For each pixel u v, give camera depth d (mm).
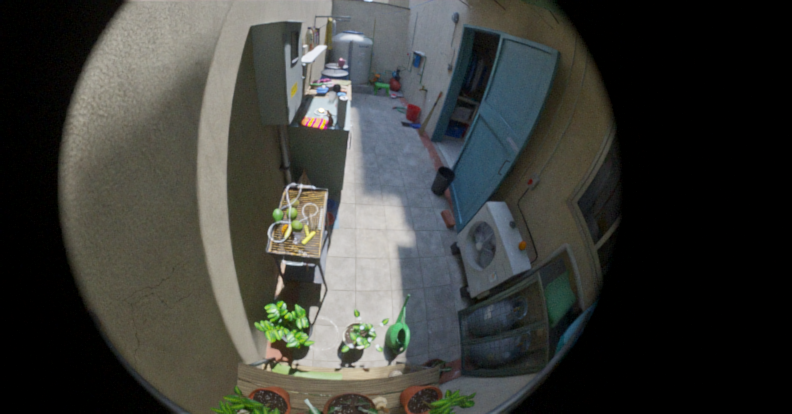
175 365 206
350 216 1919
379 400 466
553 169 769
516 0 543
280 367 764
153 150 298
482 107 1559
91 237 103
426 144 2957
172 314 300
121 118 177
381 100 4100
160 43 210
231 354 544
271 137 1185
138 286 211
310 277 1285
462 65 2030
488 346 758
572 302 290
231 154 710
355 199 2075
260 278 1065
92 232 108
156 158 312
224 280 641
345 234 1775
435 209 2035
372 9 3468
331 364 973
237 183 786
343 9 3516
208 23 346
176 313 319
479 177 1604
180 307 345
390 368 827
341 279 1474
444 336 1090
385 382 555
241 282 798
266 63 750
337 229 1807
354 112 3522
